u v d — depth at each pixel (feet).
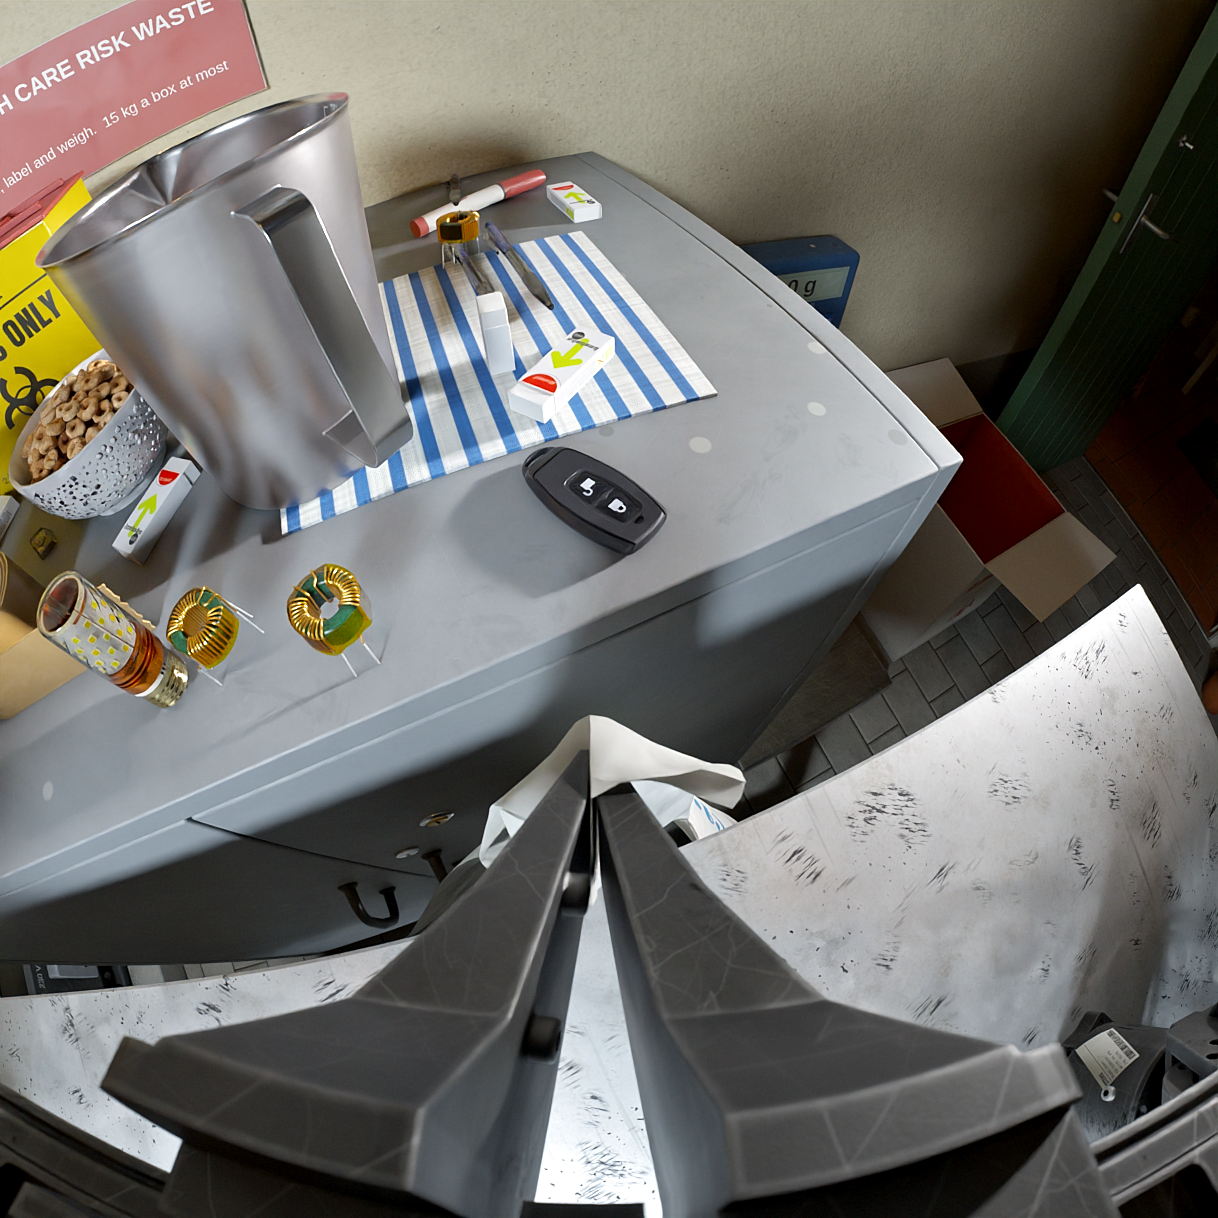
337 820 1.030
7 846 0.600
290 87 0.993
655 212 1.344
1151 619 0.820
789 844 0.687
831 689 3.917
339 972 0.607
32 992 1.836
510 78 1.267
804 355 1.054
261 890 1.259
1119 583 4.611
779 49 1.391
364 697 0.750
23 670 0.657
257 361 0.599
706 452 0.931
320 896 1.586
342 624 0.661
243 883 1.143
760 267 1.211
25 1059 0.450
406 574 0.833
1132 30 1.287
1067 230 2.809
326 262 0.485
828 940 0.628
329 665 0.770
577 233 1.268
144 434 0.826
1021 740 0.733
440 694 0.776
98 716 0.723
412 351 1.055
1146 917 0.578
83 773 0.677
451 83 1.211
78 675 0.755
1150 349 3.639
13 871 0.583
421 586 0.824
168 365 0.536
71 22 0.509
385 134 1.276
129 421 0.772
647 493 0.857
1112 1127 0.330
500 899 0.208
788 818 0.702
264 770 0.721
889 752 0.736
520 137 1.478
